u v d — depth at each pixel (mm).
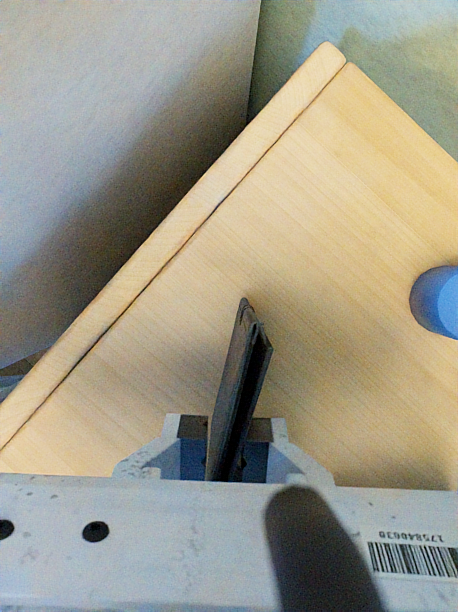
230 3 241
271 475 170
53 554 112
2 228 218
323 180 260
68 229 295
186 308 265
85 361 267
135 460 155
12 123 164
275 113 258
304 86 257
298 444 272
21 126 170
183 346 267
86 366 267
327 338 267
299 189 261
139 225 457
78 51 164
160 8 188
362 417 271
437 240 263
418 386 270
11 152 177
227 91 360
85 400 269
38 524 119
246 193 261
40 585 104
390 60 268
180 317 266
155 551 113
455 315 232
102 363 267
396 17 236
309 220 262
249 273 264
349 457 272
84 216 302
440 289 231
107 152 254
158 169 364
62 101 180
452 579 109
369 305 266
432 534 121
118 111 227
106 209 330
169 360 267
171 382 268
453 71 237
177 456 169
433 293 235
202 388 269
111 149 256
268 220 262
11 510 123
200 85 298
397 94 292
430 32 227
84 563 110
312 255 263
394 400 270
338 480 273
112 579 106
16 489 129
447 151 302
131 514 123
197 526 121
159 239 262
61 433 270
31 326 401
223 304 265
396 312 266
